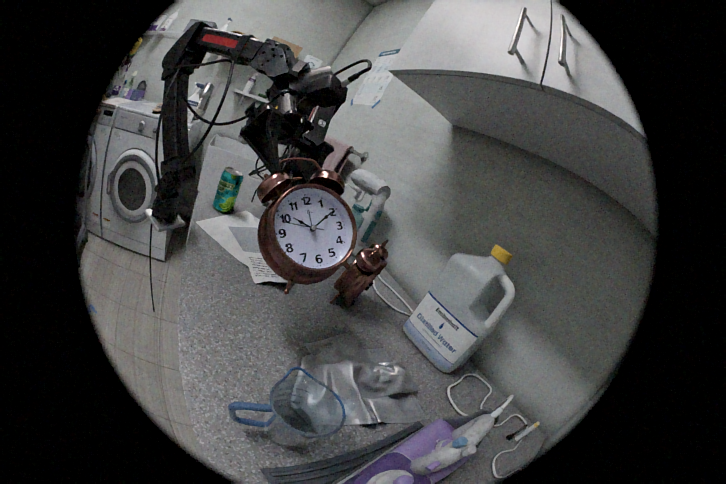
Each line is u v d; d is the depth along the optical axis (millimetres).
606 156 231
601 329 263
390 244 850
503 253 425
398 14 1279
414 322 499
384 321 528
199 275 348
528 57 252
